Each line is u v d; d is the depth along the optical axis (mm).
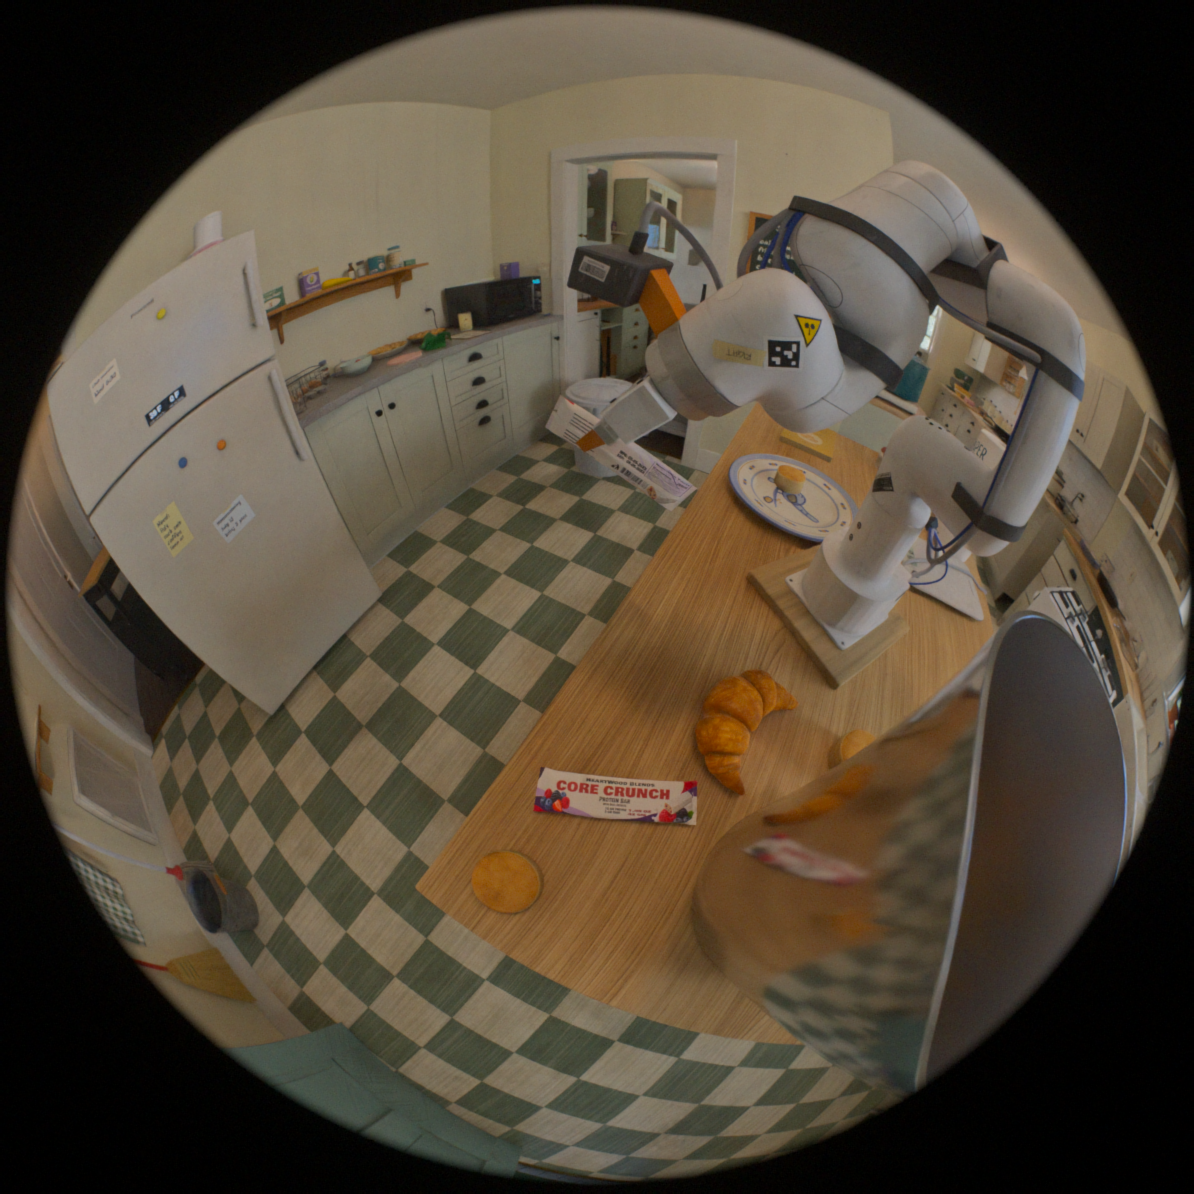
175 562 603
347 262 1050
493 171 1209
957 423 2528
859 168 483
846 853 88
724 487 639
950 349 2559
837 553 400
